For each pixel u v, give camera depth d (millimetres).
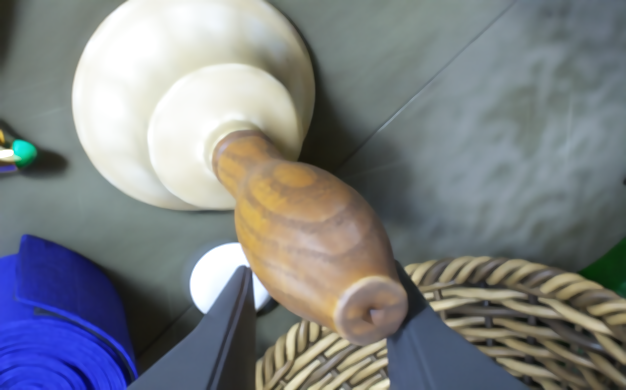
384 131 292
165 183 217
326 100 280
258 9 252
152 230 276
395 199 304
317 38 271
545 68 305
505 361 264
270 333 308
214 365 117
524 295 256
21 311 224
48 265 246
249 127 202
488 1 287
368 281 121
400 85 287
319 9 267
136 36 237
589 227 343
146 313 287
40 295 223
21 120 247
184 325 294
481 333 266
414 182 304
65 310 224
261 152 181
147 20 239
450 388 109
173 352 121
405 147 297
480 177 314
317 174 150
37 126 250
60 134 253
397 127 293
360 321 123
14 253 262
